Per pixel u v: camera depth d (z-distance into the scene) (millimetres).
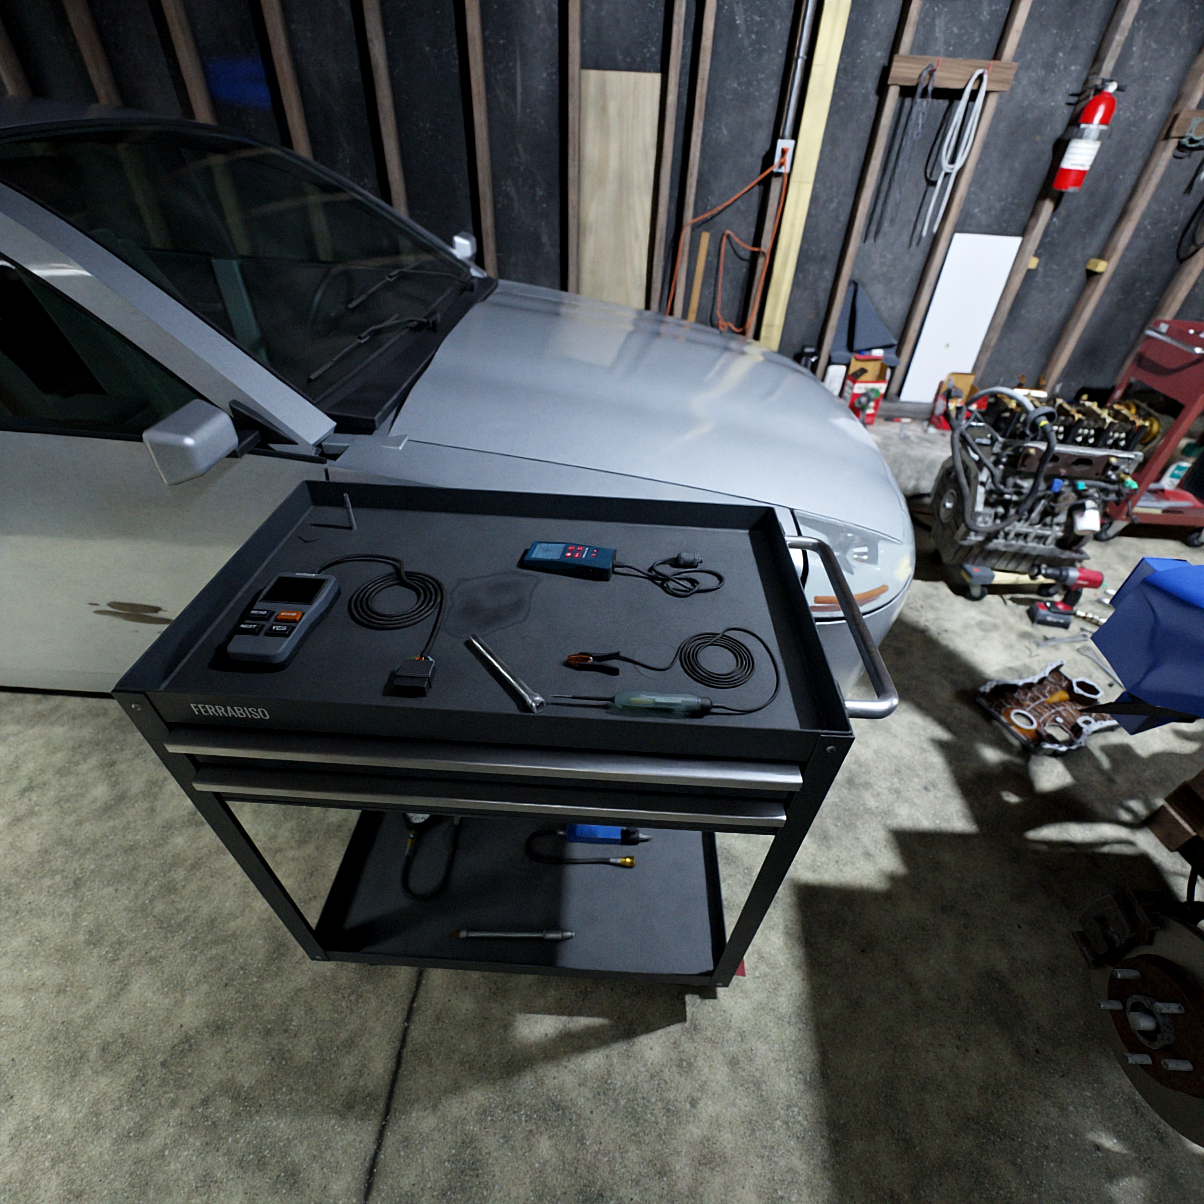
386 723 624
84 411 1818
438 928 1142
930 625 2124
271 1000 1152
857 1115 1051
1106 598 2294
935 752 1687
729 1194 965
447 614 794
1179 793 1447
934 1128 1039
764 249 2695
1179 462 2668
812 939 1283
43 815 1427
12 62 2421
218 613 768
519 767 627
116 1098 1024
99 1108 1012
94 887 1302
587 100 2459
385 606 802
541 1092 1060
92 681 1464
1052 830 1507
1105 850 1468
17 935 1218
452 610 801
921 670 1944
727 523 979
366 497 977
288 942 1235
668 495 1182
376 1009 1149
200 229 2122
